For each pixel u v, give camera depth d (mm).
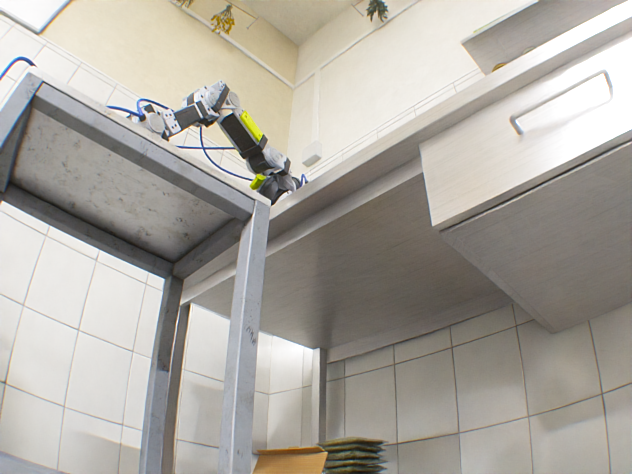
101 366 1188
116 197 695
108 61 1624
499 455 940
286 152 2366
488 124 607
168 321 809
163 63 1887
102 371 1184
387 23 2243
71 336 1147
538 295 785
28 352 1012
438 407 1135
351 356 1407
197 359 1477
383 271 1044
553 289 765
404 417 1196
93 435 1066
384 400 1274
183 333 1101
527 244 635
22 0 1294
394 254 981
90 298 1249
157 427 695
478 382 1084
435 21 1925
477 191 575
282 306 1209
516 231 607
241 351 566
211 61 2172
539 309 841
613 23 460
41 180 649
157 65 1852
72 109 502
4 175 587
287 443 1467
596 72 451
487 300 1138
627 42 459
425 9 2037
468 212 581
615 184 507
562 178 506
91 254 1308
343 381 1422
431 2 2027
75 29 1518
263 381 1659
